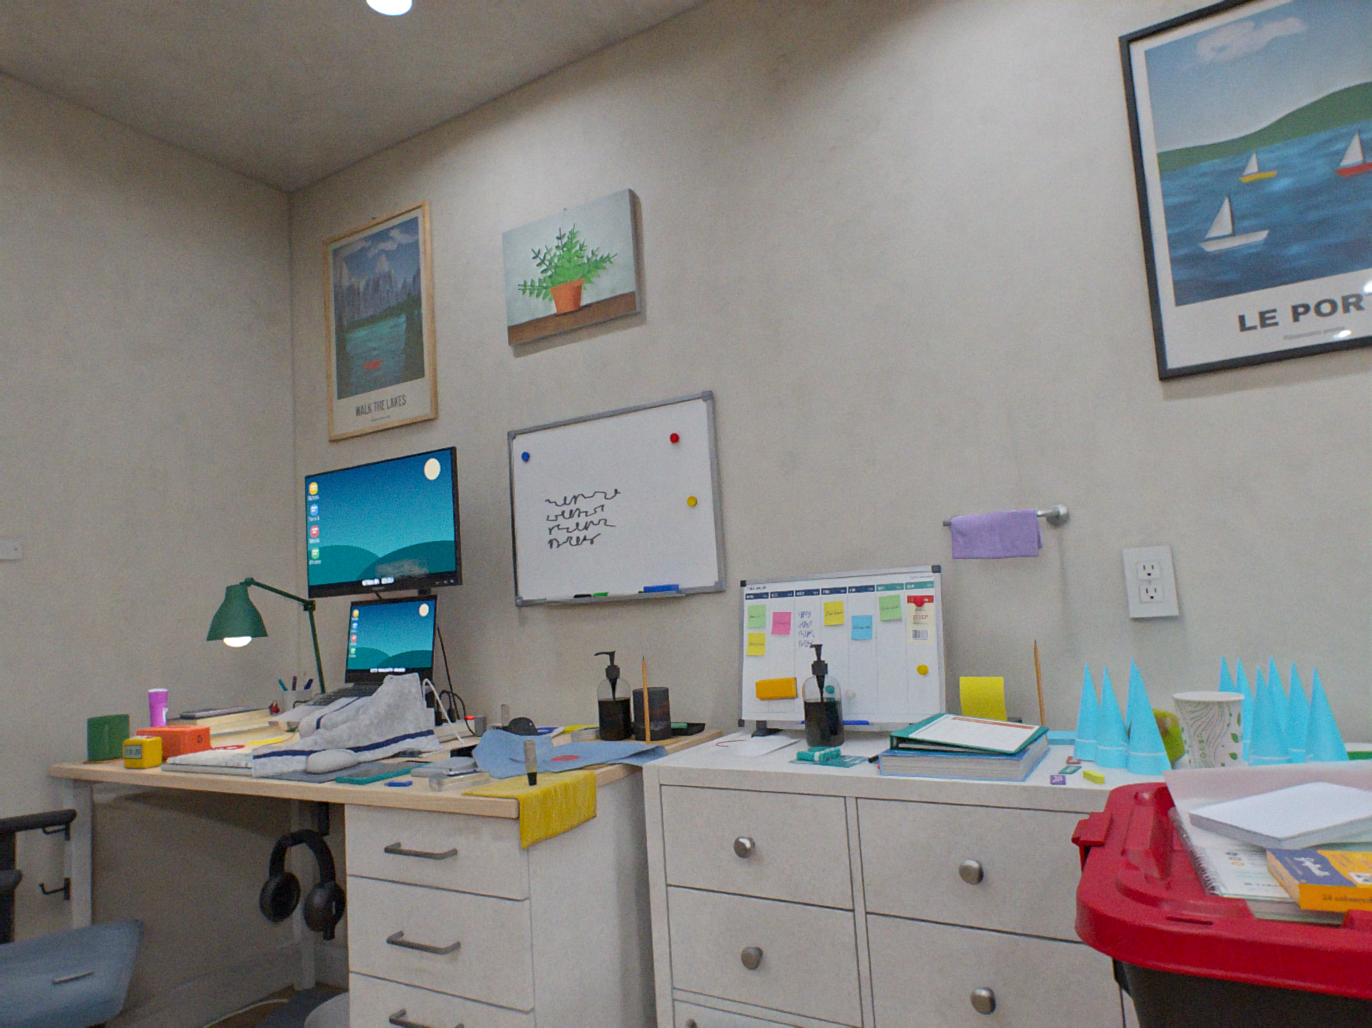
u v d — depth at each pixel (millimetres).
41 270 2104
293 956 2399
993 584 1602
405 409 2410
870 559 1723
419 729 1829
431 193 2414
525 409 2199
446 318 2359
